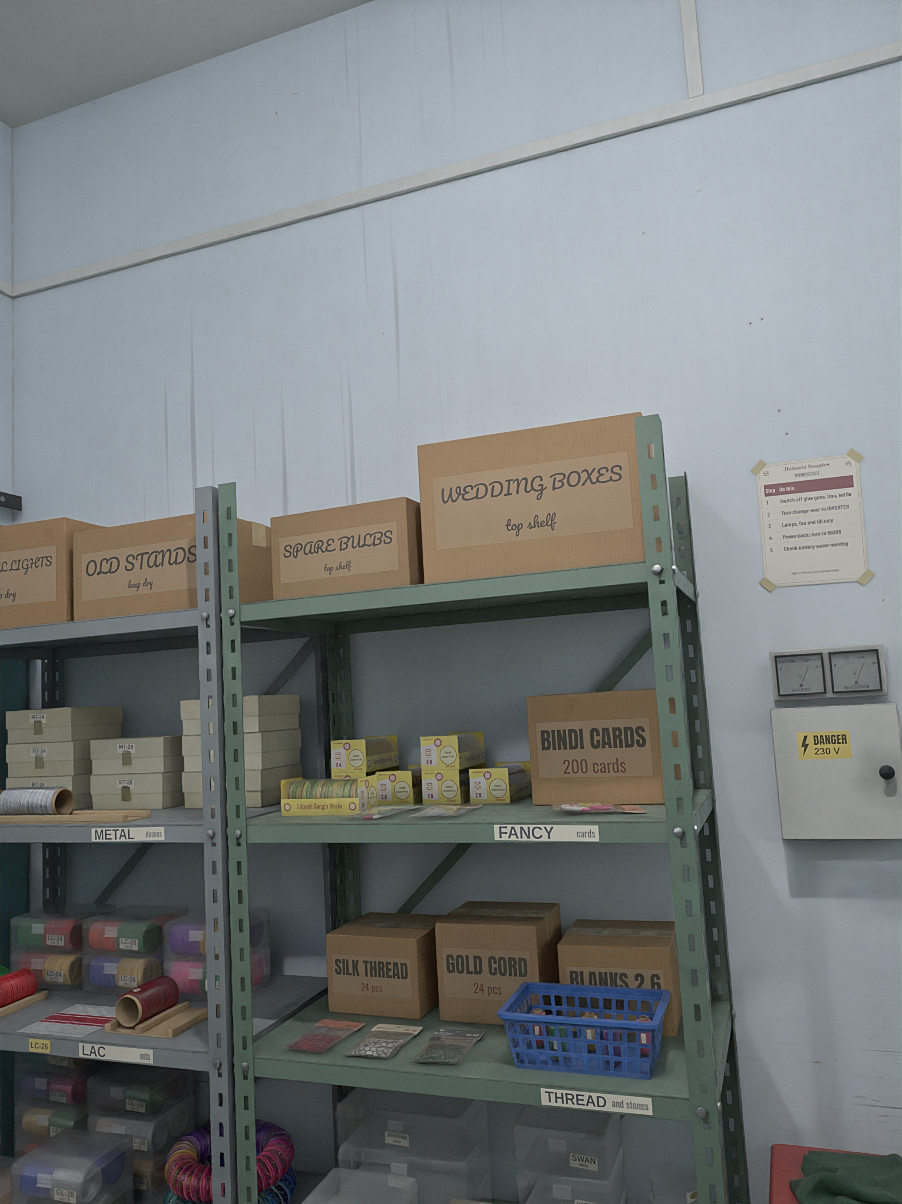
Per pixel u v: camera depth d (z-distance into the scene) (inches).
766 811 68.80
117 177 96.94
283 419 86.99
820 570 68.82
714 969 68.20
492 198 81.18
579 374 76.94
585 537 59.22
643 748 61.89
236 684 64.76
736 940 68.78
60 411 96.98
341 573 66.93
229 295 90.46
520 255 79.76
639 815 56.42
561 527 59.77
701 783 69.66
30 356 99.17
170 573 70.82
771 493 70.54
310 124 88.76
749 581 70.65
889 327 68.63
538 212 79.51
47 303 98.95
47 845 90.29
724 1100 67.19
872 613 67.37
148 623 68.08
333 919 78.26
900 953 64.85
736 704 70.22
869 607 67.48
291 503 85.88
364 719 81.30
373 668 81.41
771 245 72.22
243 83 92.07
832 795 64.39
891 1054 64.52
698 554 72.19
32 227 100.69
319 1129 79.48
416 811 65.19
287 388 87.13
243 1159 61.39
